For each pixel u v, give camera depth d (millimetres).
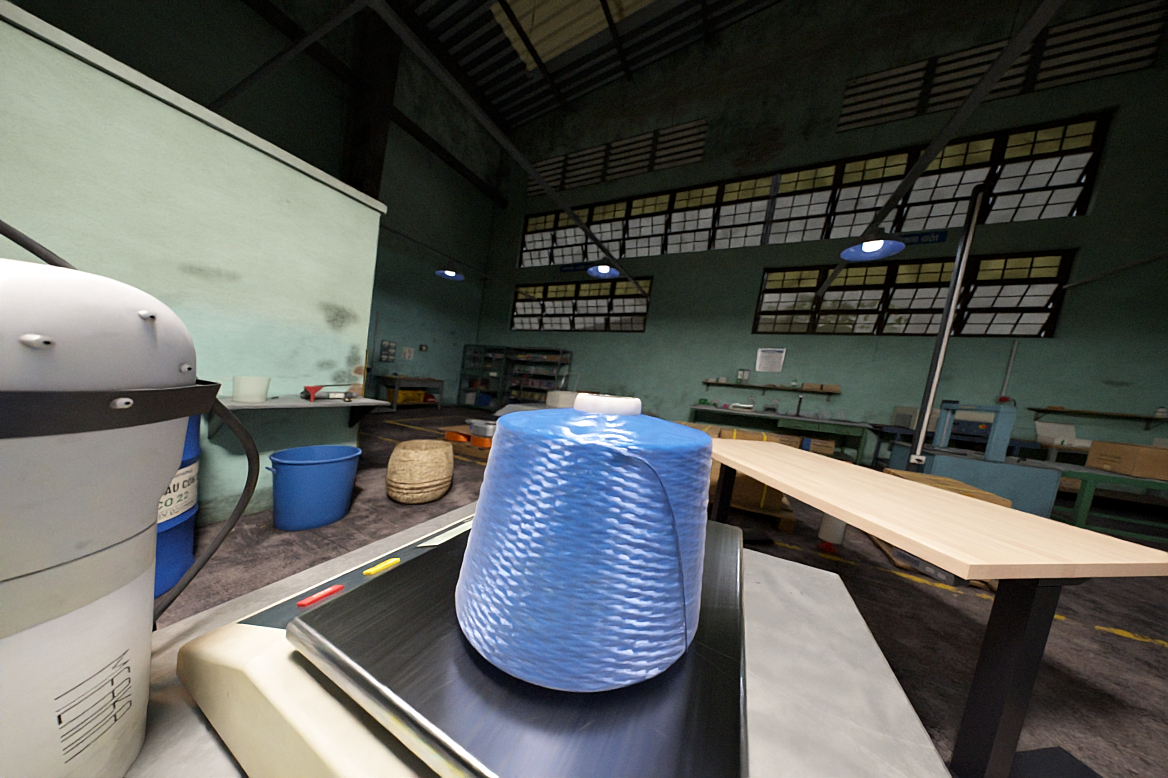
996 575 543
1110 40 3557
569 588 127
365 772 120
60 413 117
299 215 1551
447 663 144
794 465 1210
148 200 1171
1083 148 3657
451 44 5414
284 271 1538
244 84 2003
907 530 655
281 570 1187
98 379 126
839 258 4561
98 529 134
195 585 1074
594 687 127
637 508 130
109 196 1101
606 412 171
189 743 174
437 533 351
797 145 4780
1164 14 3393
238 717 159
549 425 149
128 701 155
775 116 4903
